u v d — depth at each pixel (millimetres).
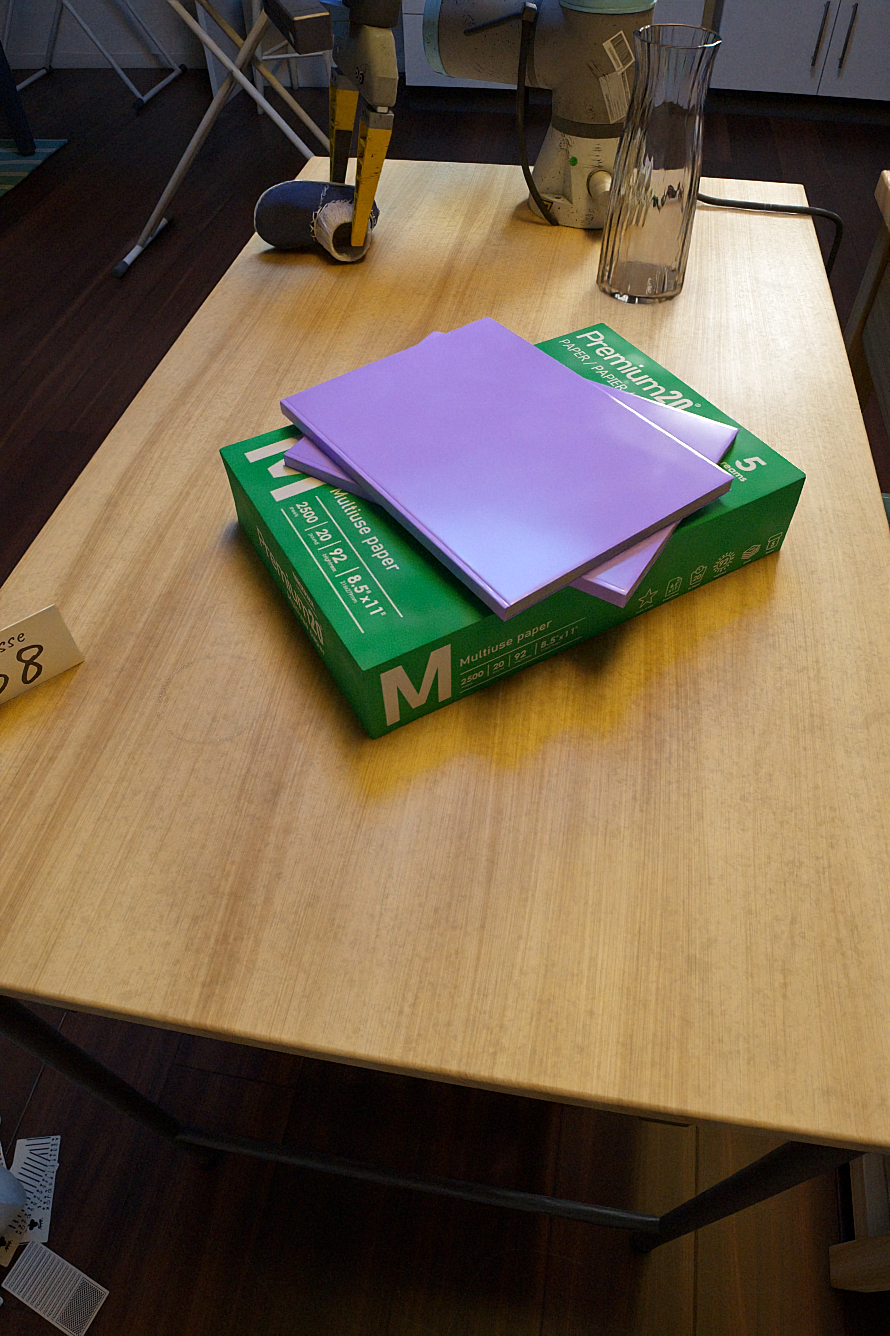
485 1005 374
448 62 818
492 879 412
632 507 465
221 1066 1028
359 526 485
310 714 477
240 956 390
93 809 440
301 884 412
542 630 475
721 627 513
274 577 536
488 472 486
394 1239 910
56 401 1946
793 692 481
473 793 443
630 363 588
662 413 535
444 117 3091
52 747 465
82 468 1783
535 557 441
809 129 2991
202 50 3514
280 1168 956
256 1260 899
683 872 413
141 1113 743
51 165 2891
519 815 434
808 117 3052
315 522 488
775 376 684
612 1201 930
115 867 419
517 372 551
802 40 2819
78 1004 378
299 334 736
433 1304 871
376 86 677
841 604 523
